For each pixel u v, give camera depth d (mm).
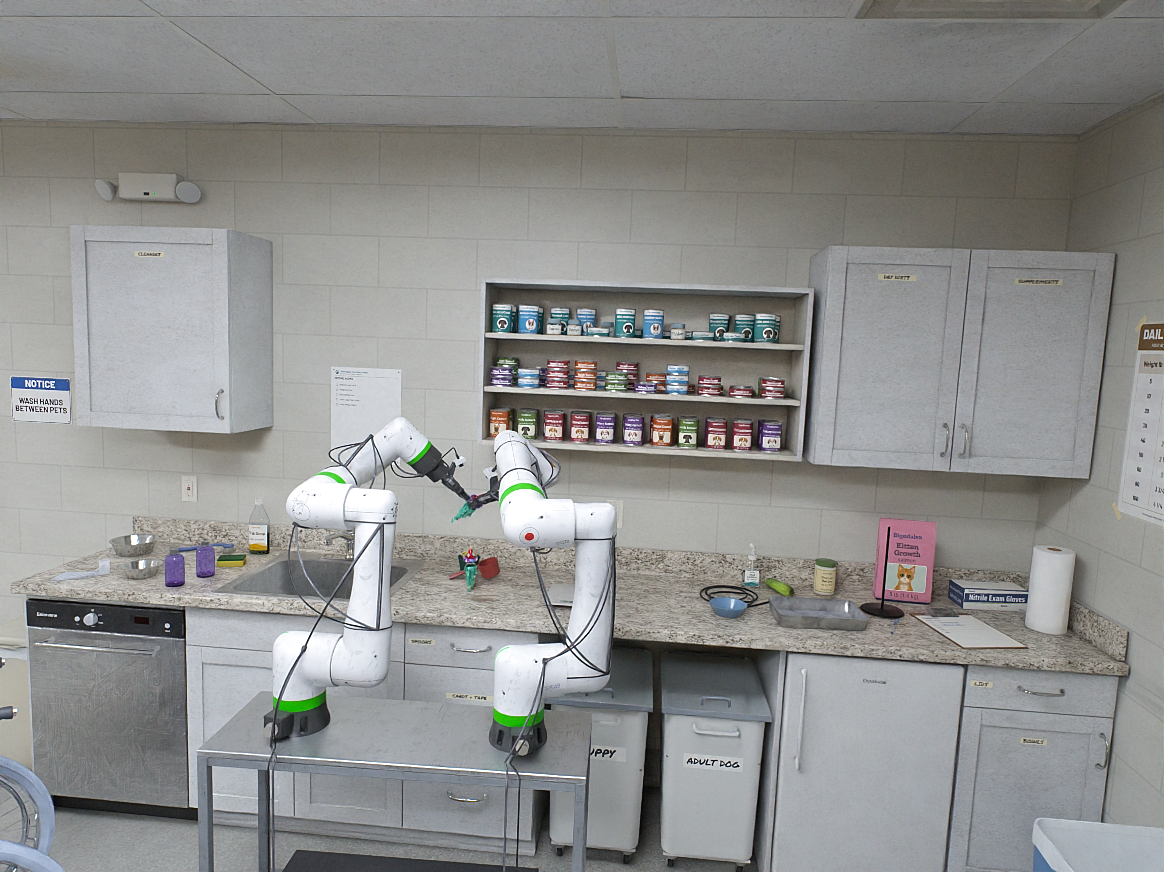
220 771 2638
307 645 1932
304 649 1912
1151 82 2181
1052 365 2496
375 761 1833
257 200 3010
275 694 1941
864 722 2386
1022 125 2615
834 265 2519
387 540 1956
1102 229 2535
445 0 1845
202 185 3024
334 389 3062
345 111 2770
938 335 2520
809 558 2960
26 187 3094
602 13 1877
